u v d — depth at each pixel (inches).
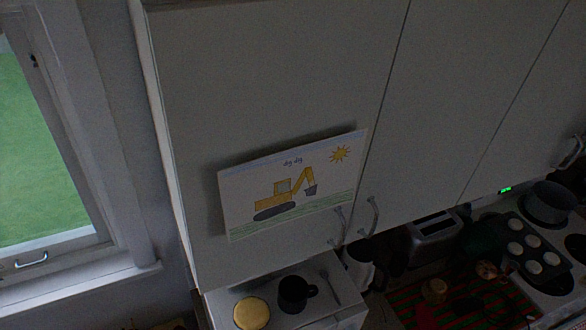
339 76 25.68
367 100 28.31
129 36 31.26
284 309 45.38
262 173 27.59
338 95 26.79
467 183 44.36
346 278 50.19
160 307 59.49
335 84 26.00
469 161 40.88
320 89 25.75
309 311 46.66
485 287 62.55
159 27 18.88
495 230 68.81
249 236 33.65
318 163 29.45
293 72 23.94
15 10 29.33
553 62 34.91
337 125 28.78
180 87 21.48
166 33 19.21
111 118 34.80
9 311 45.30
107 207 45.71
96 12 29.15
